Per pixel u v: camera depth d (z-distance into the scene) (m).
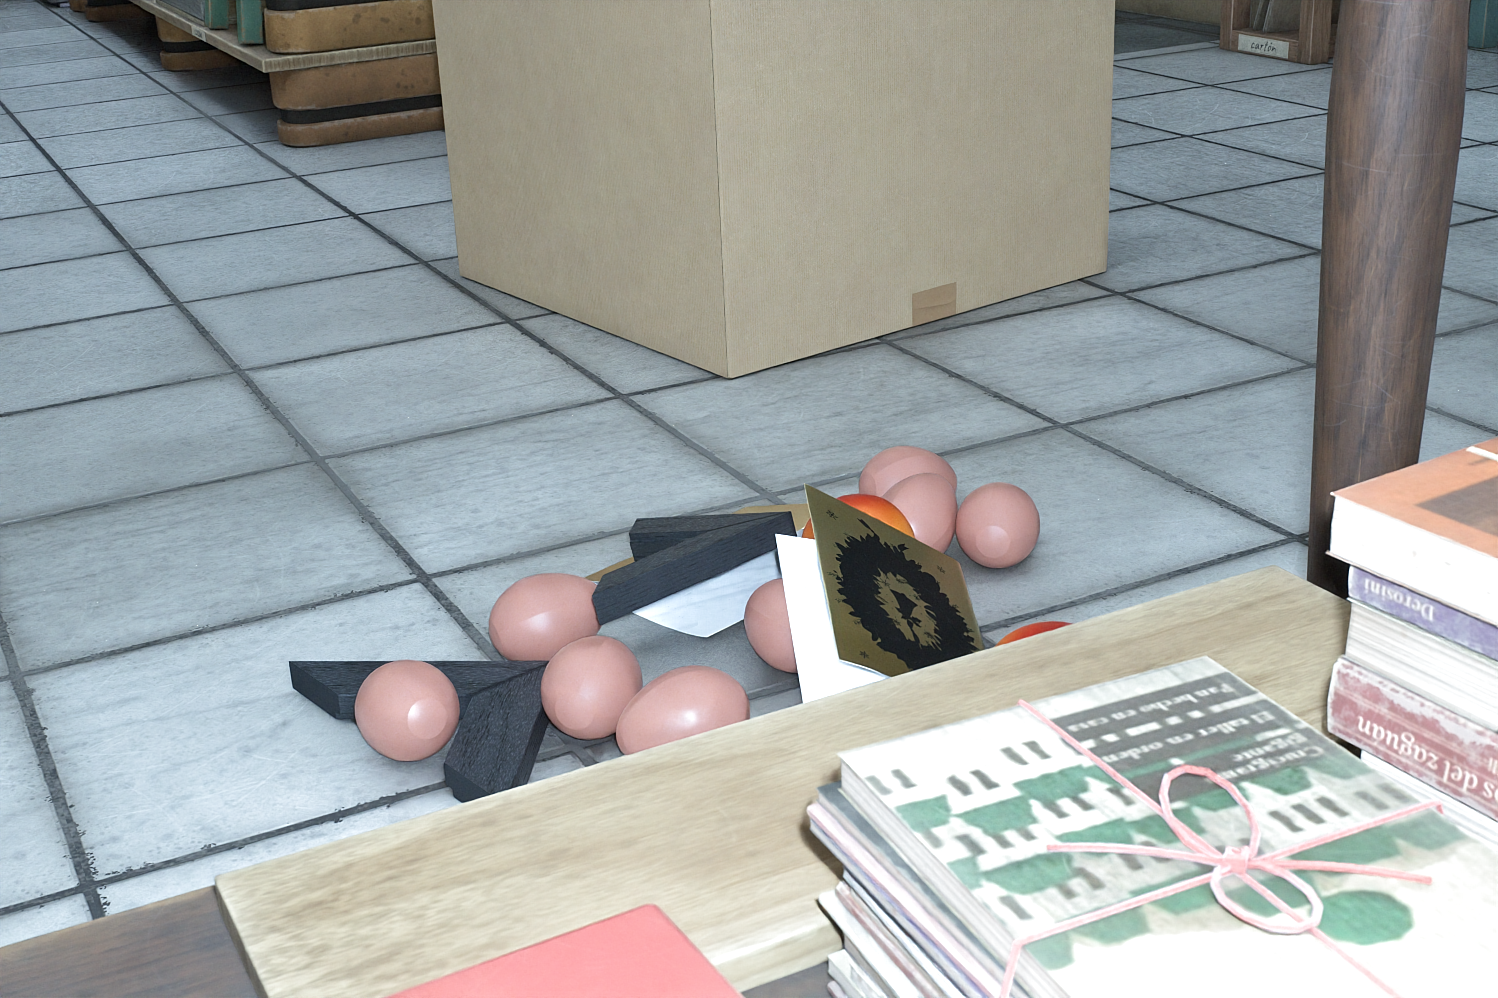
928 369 1.729
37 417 1.709
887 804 0.536
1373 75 0.771
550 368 1.778
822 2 1.665
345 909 0.630
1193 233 2.140
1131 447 1.524
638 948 0.521
